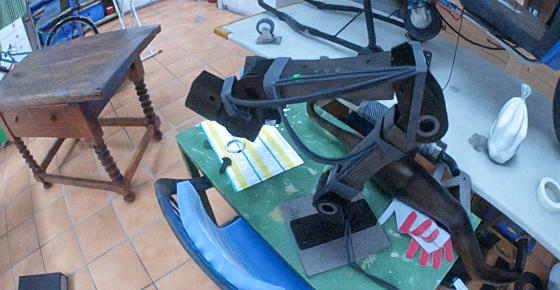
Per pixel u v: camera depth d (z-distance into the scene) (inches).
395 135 16.84
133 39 52.07
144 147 68.02
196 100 19.75
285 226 27.32
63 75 44.90
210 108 19.85
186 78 98.07
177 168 69.66
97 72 43.79
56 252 51.57
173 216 23.66
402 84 14.04
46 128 47.50
